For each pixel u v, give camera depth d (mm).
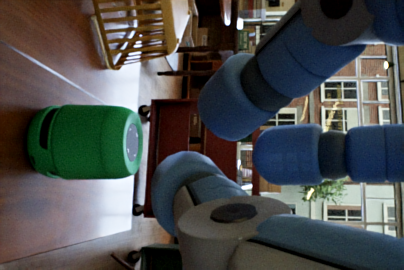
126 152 275
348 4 81
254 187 2588
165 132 2831
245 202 72
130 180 510
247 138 4667
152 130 2786
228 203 73
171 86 3942
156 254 2669
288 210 65
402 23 74
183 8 448
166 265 2631
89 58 381
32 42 283
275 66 102
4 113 253
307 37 92
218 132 130
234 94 116
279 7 5206
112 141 263
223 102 120
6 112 255
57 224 323
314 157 136
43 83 299
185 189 91
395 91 4848
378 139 127
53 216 316
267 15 5309
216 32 5248
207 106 126
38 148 269
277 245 53
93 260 2090
